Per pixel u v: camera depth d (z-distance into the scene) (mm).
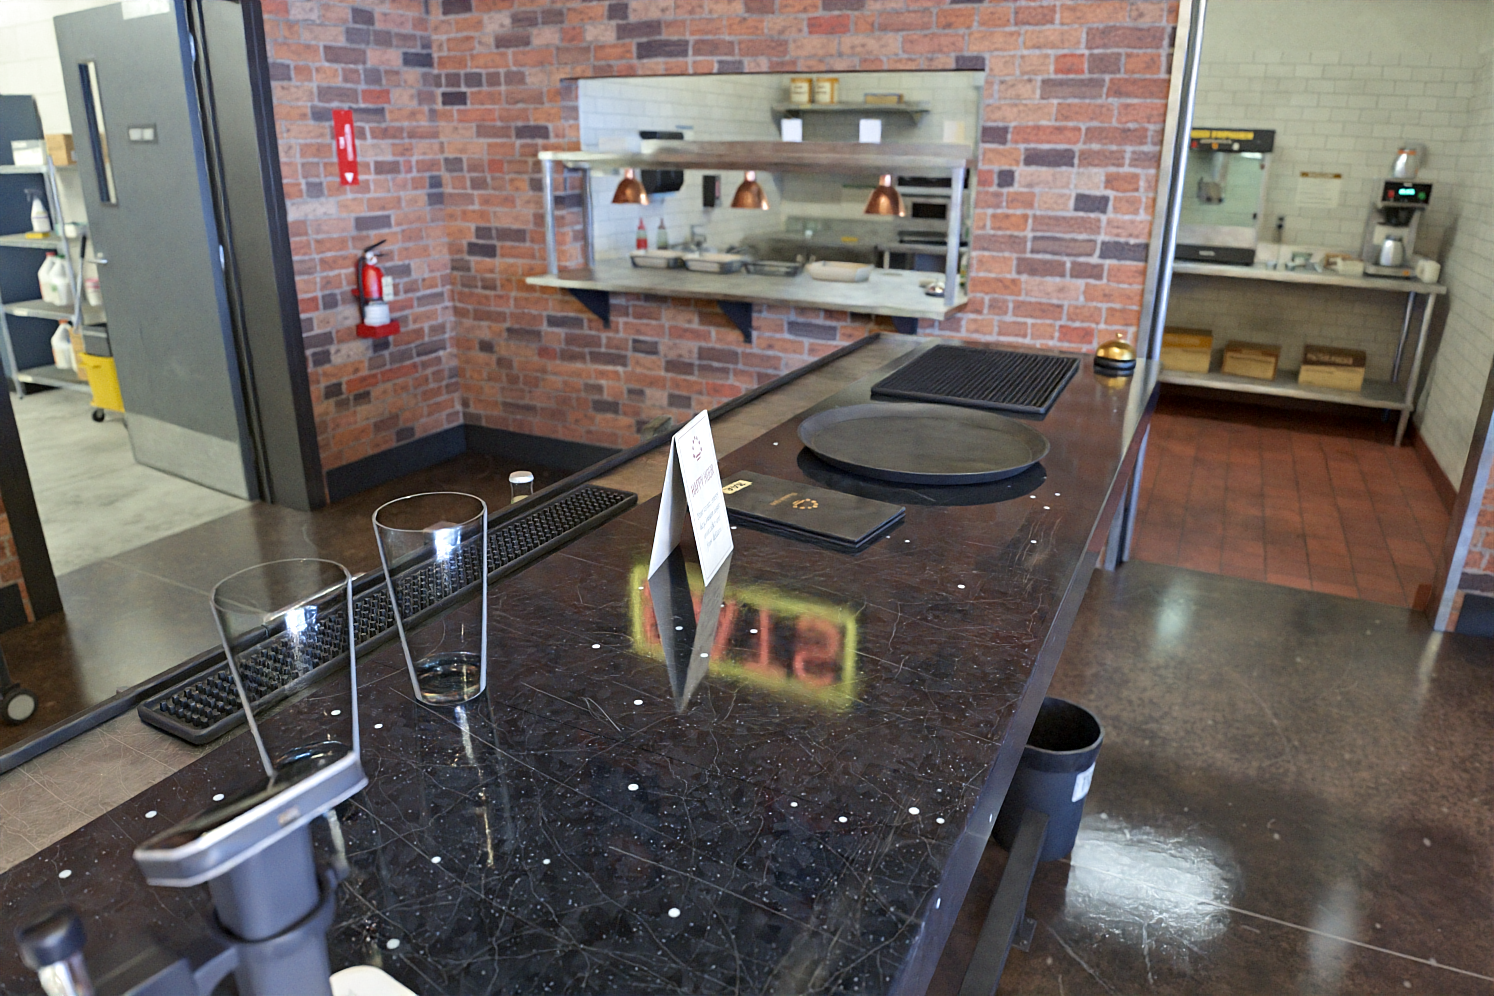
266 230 3645
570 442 4555
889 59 3383
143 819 597
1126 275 3260
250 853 323
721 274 4146
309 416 3963
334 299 3992
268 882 341
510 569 990
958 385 1717
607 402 4394
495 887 552
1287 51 5377
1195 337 5652
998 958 1578
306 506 4043
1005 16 3172
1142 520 4084
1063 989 1774
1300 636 3105
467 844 587
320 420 4032
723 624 866
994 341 3532
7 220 5607
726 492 1160
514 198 4276
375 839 588
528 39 3996
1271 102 5494
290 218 3731
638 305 4161
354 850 578
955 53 3280
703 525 947
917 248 5984
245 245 3724
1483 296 4260
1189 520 4090
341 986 464
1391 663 2936
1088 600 3350
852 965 503
